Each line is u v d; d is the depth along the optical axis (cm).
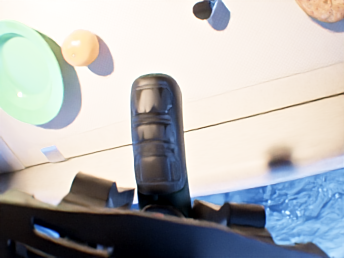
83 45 39.8
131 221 9.2
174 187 18.2
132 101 18.7
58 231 10.6
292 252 9.4
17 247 9.5
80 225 9.1
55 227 10.6
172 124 18.3
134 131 18.3
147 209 17.8
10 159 72.0
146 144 18.0
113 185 13.8
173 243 9.3
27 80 51.3
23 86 52.7
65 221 9.1
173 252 9.3
